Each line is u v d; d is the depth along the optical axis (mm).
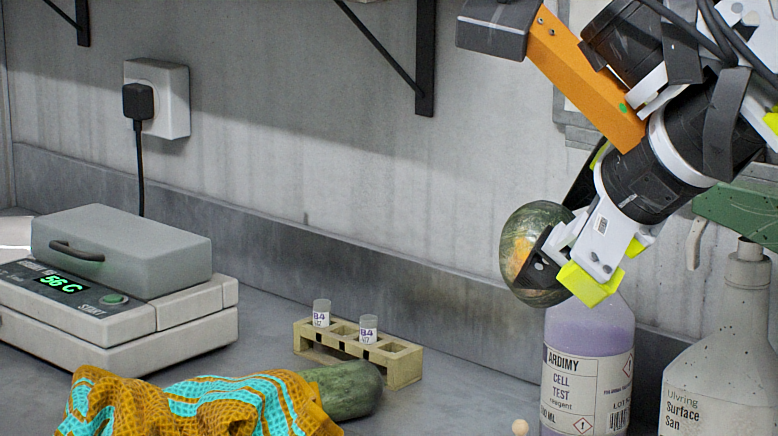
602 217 817
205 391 1201
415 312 1404
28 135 1836
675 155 784
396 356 1293
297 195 1506
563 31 795
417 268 1389
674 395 1069
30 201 1843
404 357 1297
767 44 729
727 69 742
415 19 1337
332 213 1475
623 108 799
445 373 1341
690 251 1054
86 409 1127
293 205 1514
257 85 1510
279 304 1518
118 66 1671
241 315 1484
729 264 1034
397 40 1358
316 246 1483
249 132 1536
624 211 827
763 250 1138
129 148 1692
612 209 826
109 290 1336
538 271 848
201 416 1159
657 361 1217
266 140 1520
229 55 1530
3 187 1877
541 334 1299
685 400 1062
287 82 1477
